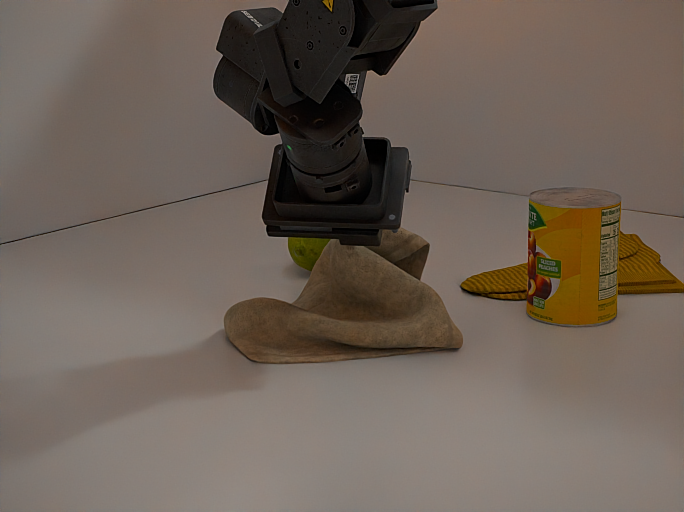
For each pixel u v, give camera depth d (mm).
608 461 808
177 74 1537
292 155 926
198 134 1579
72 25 1406
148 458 823
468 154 1609
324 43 854
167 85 1527
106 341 1053
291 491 773
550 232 1058
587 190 1108
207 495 769
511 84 1550
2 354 1025
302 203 968
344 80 979
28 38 1363
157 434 861
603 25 1458
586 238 1051
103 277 1241
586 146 1504
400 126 1666
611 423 868
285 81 879
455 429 862
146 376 971
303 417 886
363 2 842
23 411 905
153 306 1146
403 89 1651
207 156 1597
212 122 1595
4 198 1370
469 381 950
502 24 1540
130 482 788
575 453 820
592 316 1069
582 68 1486
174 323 1097
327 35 851
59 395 935
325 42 854
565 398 913
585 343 1029
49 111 1399
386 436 852
